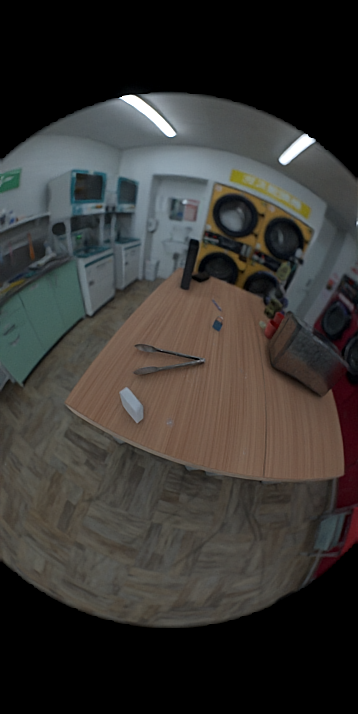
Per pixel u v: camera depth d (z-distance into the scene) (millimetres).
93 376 522
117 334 673
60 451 892
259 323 956
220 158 862
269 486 918
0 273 725
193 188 1549
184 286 1047
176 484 924
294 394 619
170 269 2805
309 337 504
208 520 750
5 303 682
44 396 1127
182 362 631
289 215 1134
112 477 881
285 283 1334
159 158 1039
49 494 645
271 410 546
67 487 737
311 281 2048
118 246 1839
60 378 1279
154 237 2400
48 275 1018
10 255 744
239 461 409
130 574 365
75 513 625
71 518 586
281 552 404
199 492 897
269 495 862
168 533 667
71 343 1568
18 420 904
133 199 1623
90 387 494
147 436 430
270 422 510
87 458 923
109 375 538
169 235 2237
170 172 1225
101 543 519
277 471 384
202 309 925
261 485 931
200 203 1727
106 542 536
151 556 518
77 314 1661
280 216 1200
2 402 927
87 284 1504
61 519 549
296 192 788
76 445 961
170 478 949
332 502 551
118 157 995
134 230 2096
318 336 512
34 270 960
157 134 536
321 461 389
